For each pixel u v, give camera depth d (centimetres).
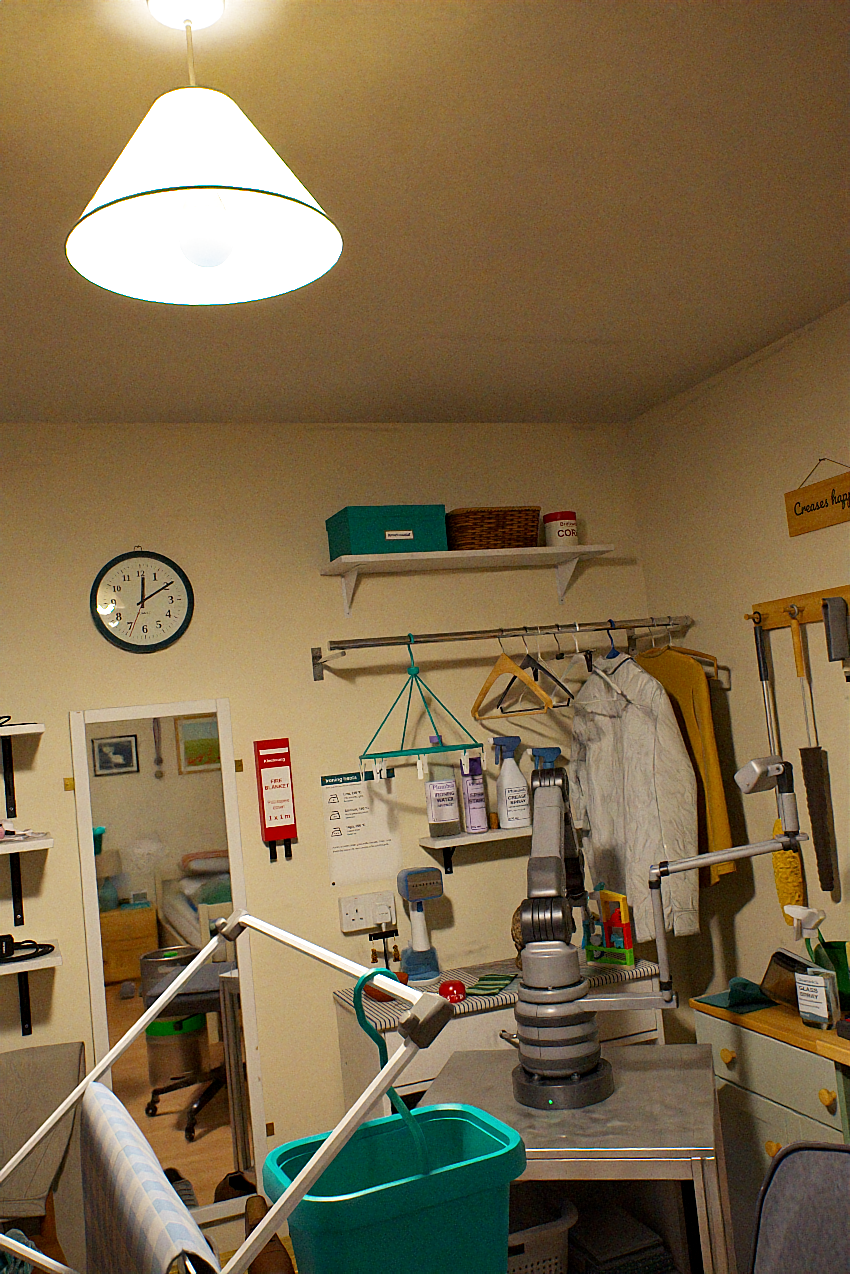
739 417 294.5
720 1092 264.5
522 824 310.1
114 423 292.5
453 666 318.3
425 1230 81.8
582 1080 219.6
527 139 167.7
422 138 164.4
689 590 321.1
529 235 202.0
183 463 297.6
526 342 261.0
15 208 173.2
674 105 162.1
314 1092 292.1
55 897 275.3
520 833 305.4
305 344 247.5
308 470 309.5
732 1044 259.4
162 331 231.1
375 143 164.5
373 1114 268.0
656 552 335.9
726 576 304.3
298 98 150.8
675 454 323.2
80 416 284.1
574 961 226.0
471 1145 92.8
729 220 204.0
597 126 165.9
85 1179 108.3
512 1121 213.9
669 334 265.5
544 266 216.9
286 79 146.1
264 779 291.7
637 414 337.9
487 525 305.0
